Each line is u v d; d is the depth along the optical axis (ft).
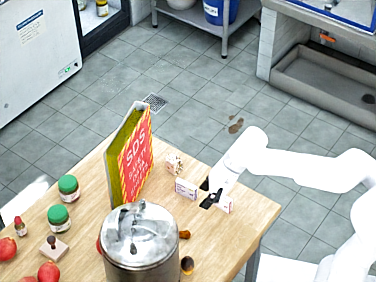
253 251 7.056
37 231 6.660
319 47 13.511
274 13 11.461
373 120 11.445
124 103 12.260
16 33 10.825
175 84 12.660
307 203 10.421
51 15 11.376
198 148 11.360
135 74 12.902
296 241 9.873
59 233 6.610
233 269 6.359
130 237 5.336
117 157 6.110
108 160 6.184
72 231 6.656
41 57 11.654
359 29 10.545
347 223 10.115
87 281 6.214
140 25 14.164
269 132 11.640
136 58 13.289
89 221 6.750
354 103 12.027
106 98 12.372
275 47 12.139
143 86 12.625
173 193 7.022
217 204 6.841
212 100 12.299
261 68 12.556
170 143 11.458
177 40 13.737
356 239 4.896
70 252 6.464
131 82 12.719
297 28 12.714
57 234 6.629
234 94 12.422
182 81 12.726
